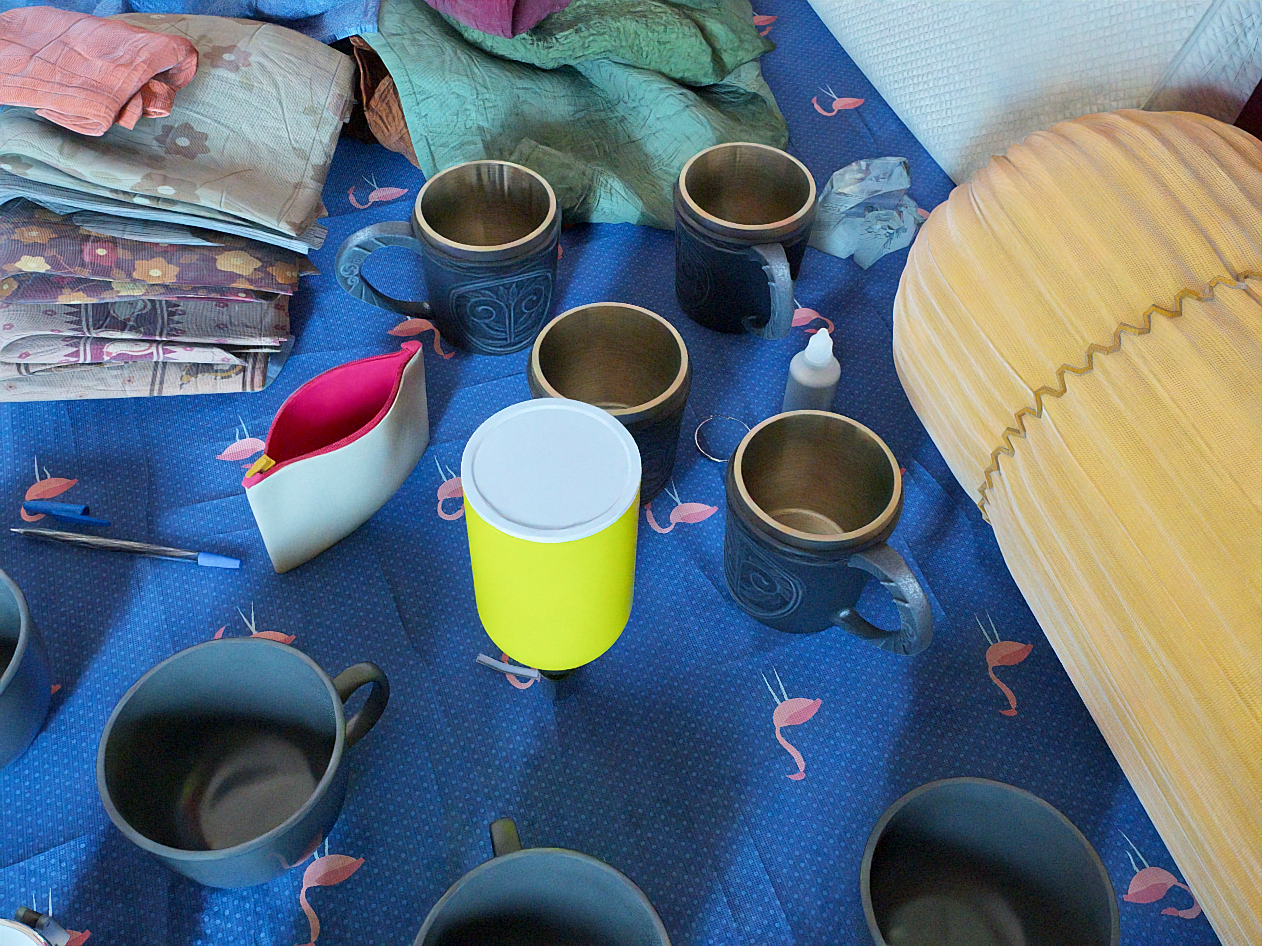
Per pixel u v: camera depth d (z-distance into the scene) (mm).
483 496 532
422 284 902
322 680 606
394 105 927
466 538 762
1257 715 524
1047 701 704
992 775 675
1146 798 604
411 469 785
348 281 806
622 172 985
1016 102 904
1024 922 613
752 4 1148
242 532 760
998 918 619
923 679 711
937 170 1001
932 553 766
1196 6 770
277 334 811
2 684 599
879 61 1036
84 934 607
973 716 697
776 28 1124
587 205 914
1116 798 669
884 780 671
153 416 815
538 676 682
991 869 624
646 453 729
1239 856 535
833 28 1093
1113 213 644
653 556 758
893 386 853
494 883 562
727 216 893
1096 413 608
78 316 791
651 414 704
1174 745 565
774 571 676
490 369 851
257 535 759
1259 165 674
